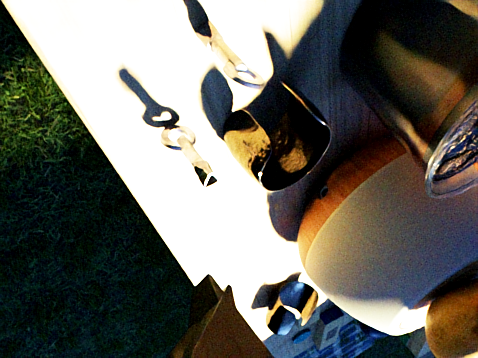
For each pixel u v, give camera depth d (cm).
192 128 31.6
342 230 39.7
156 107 29.0
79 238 119.1
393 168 37.7
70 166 100.6
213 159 34.9
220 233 42.8
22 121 87.6
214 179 28.7
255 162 30.8
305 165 33.8
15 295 124.8
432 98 27.1
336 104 36.4
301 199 44.7
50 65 24.0
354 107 37.7
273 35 28.8
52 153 96.1
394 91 29.0
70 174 101.9
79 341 157.8
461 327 36.1
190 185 35.9
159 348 190.4
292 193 43.2
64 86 25.2
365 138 41.8
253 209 42.3
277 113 34.2
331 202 40.2
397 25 28.5
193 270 45.6
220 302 14.1
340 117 37.9
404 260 37.4
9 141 89.6
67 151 97.3
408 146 30.1
